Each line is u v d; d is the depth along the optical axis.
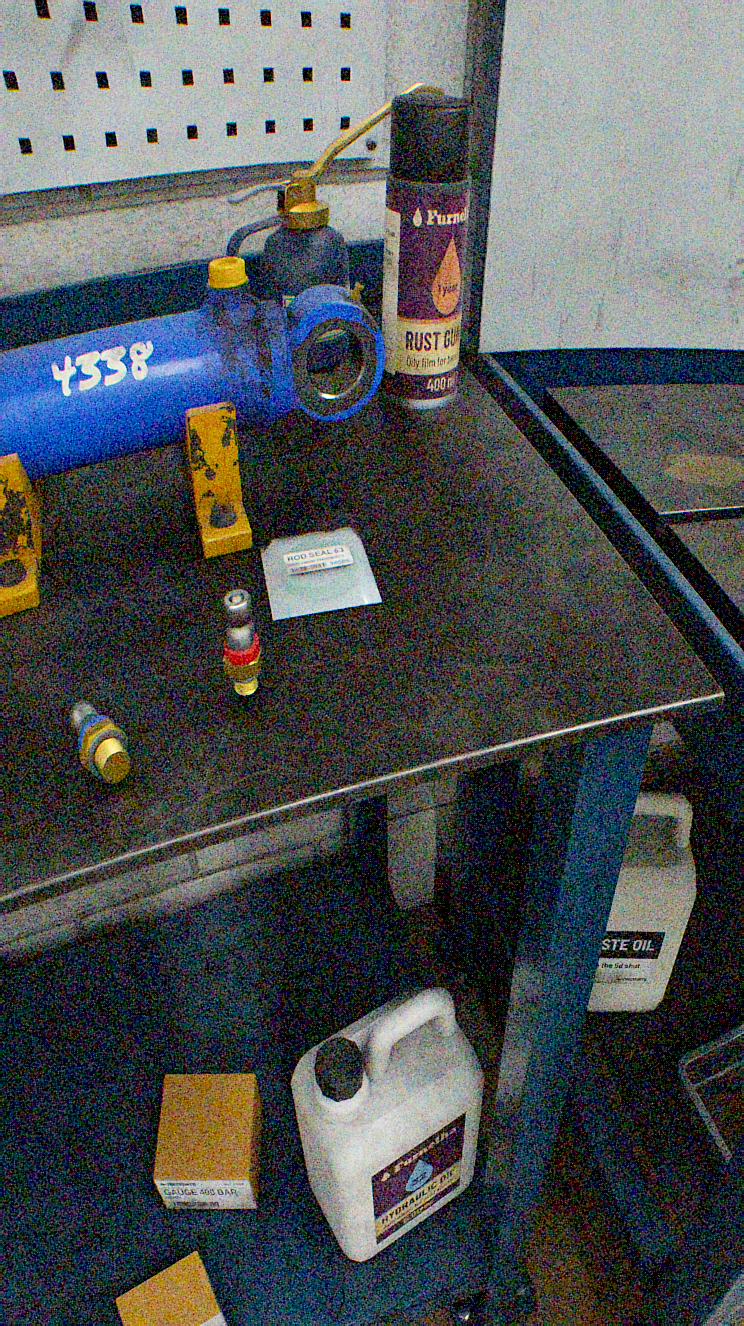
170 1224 0.979
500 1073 0.794
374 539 0.517
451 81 0.699
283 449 0.577
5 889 0.343
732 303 0.914
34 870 0.350
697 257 0.857
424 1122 0.861
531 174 0.728
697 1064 1.103
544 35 0.640
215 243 0.715
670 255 0.844
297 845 1.322
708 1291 0.835
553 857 0.567
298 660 0.444
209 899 1.303
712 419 0.842
